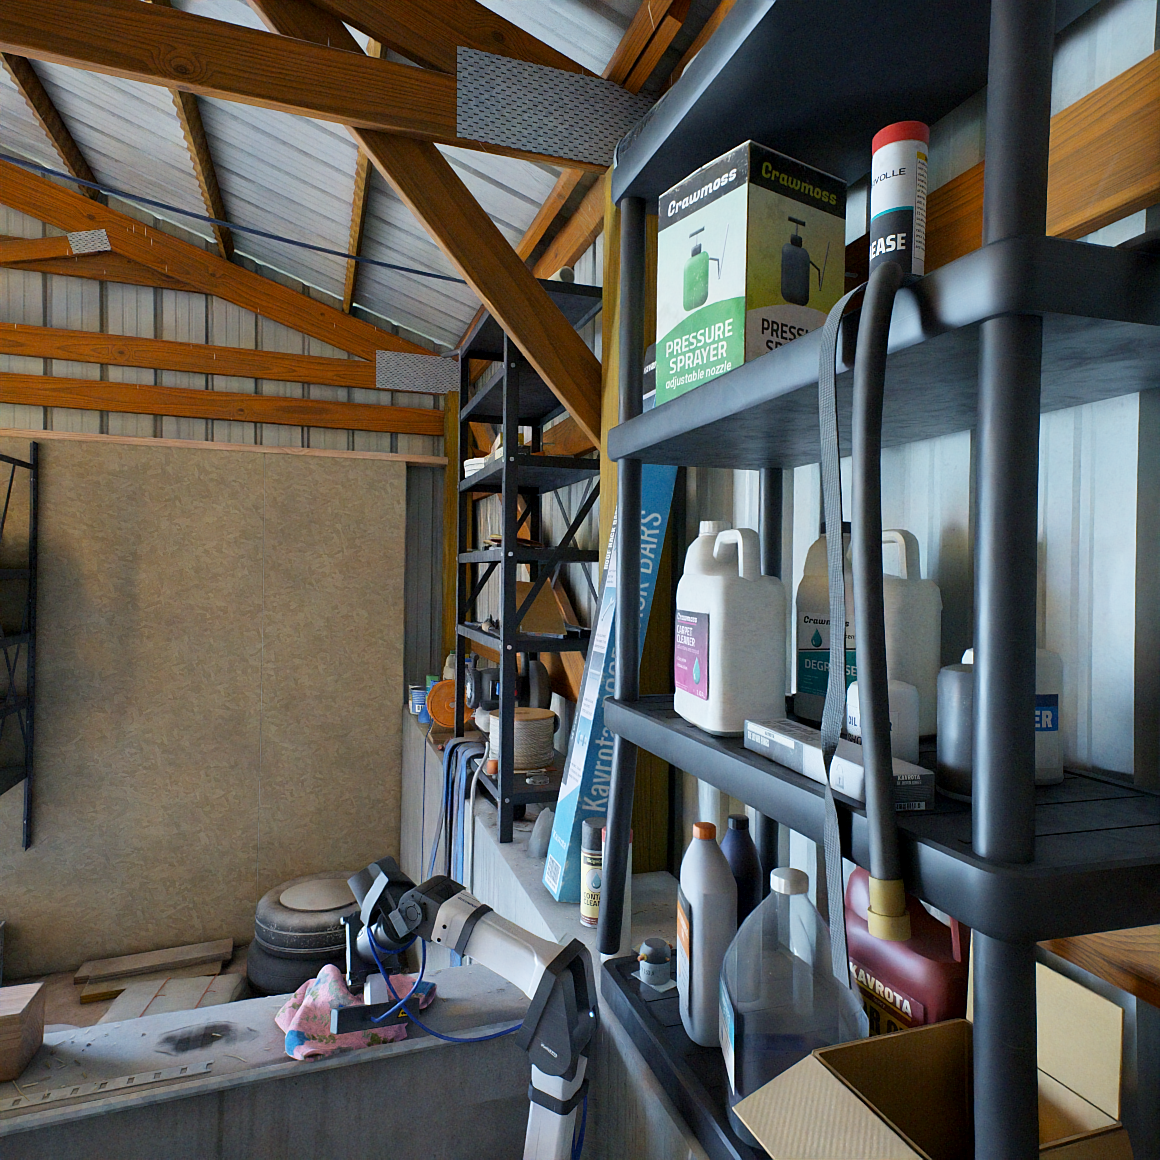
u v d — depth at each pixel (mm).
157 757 3850
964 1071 883
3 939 3628
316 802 4080
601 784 1696
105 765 3782
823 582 1099
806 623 1126
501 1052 1261
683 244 1175
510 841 2079
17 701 3502
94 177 3826
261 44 1701
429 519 4450
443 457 4272
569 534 2123
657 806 1889
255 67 1697
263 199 3442
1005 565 587
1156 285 603
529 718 2320
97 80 2963
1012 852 585
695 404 1020
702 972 1107
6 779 3444
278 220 3600
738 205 1082
